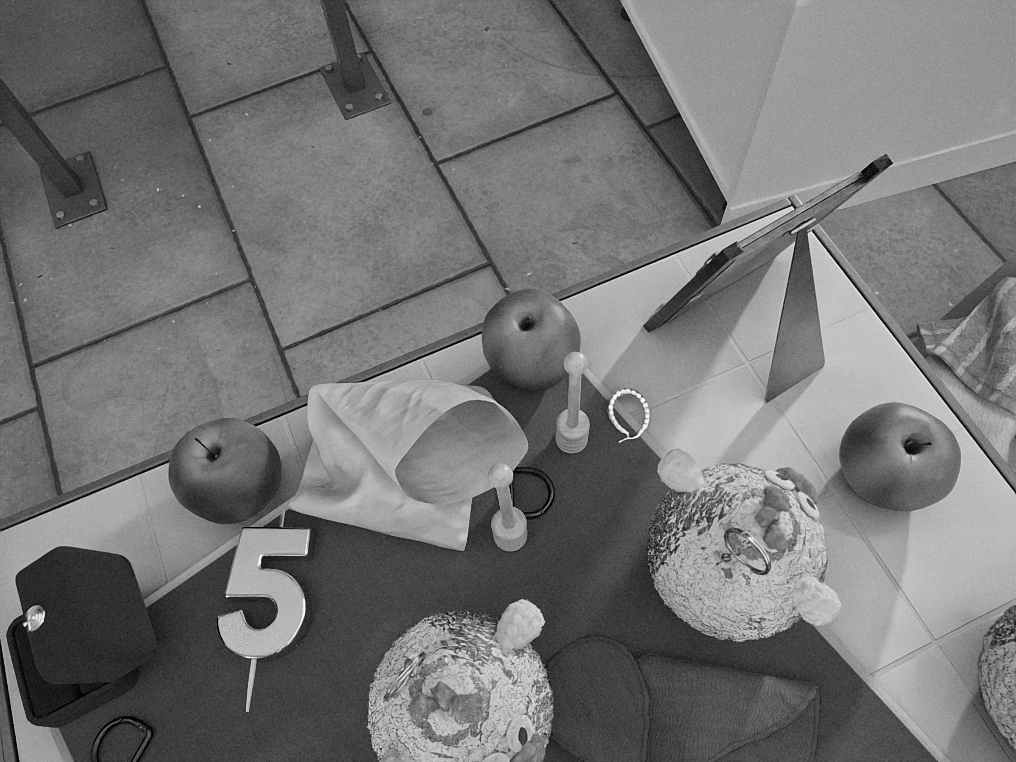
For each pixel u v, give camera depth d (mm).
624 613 456
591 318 547
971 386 776
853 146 1300
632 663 437
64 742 438
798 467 494
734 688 424
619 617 455
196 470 447
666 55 1459
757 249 429
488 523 482
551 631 453
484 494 490
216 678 449
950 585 459
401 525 459
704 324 541
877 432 445
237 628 449
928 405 508
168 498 502
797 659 441
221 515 457
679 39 1384
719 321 541
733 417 510
